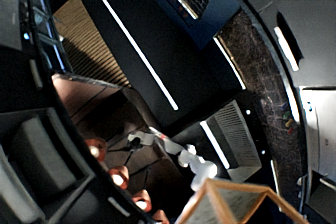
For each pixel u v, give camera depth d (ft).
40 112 1.246
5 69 0.708
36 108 1.111
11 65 0.807
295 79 1.365
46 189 0.960
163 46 8.404
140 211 1.680
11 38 0.812
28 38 1.178
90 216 0.965
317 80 0.974
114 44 8.267
